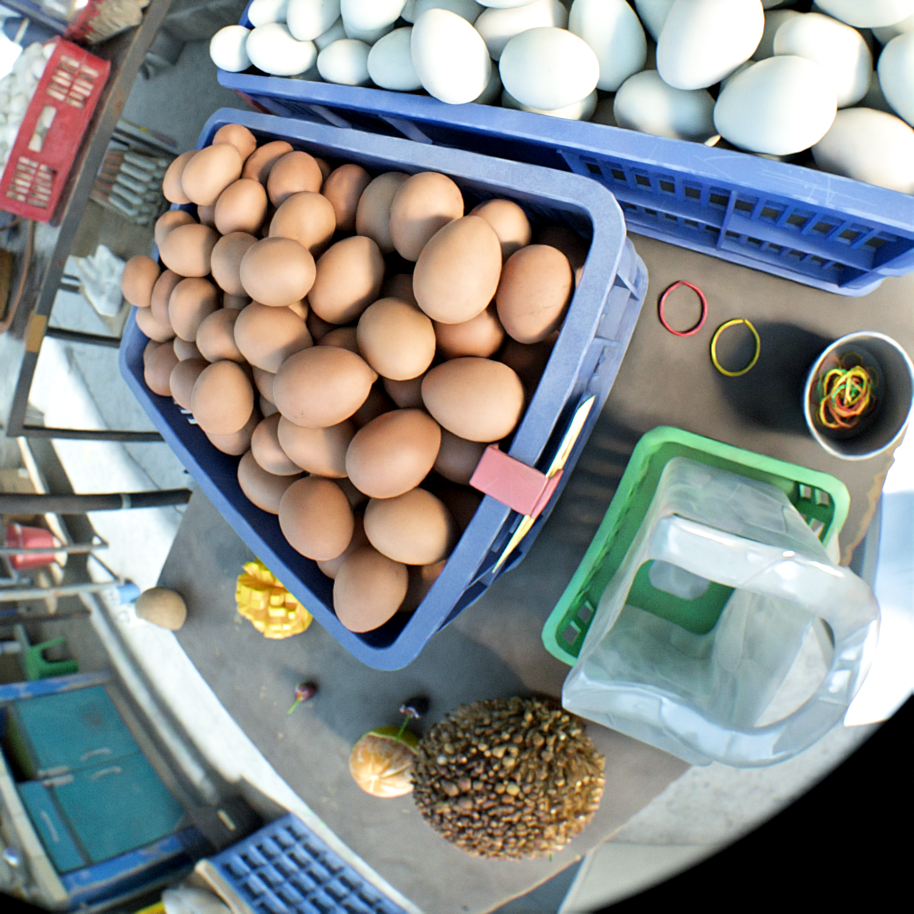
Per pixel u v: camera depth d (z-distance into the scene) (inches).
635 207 12.59
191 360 13.67
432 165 10.87
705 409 10.06
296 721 13.03
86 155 37.78
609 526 8.73
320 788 10.54
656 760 5.39
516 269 8.34
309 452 9.34
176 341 15.07
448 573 7.09
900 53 4.16
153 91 125.90
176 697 49.47
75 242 98.45
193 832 28.16
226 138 15.42
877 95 5.44
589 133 8.51
